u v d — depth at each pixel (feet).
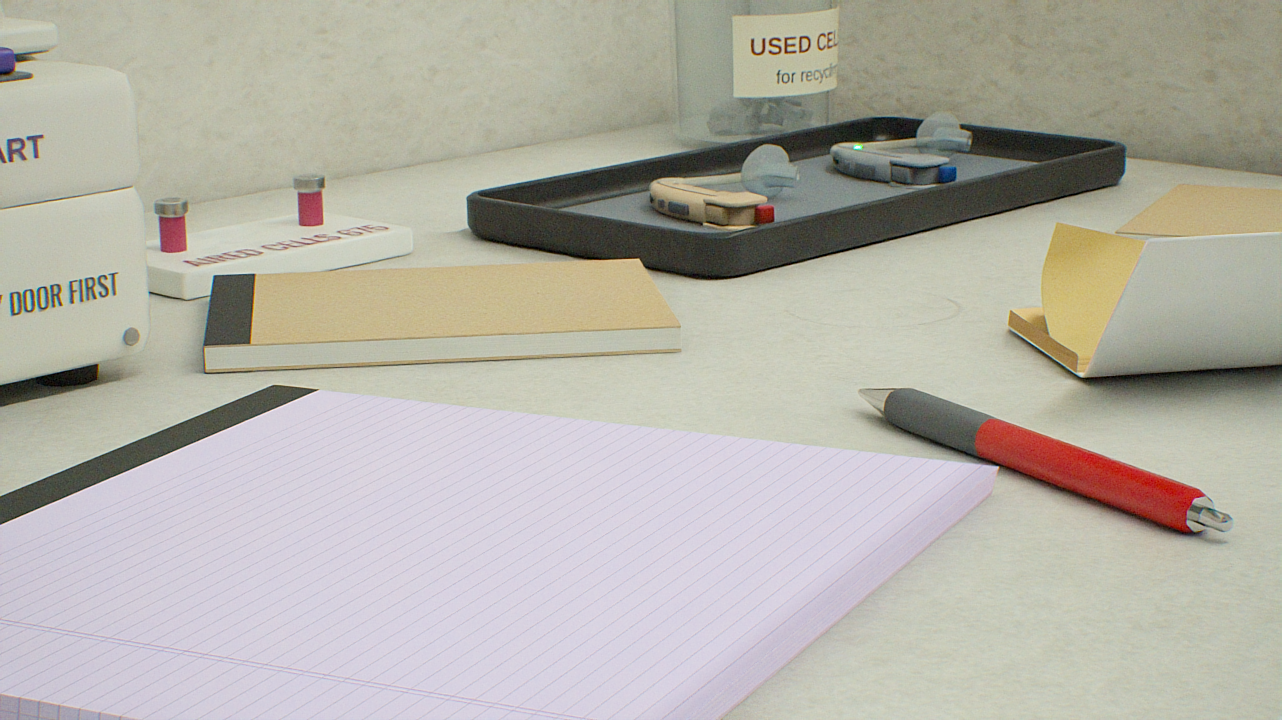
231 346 2.449
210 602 1.737
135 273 2.402
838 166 3.394
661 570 1.787
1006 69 3.740
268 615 1.709
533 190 3.159
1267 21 3.433
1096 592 1.798
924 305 2.690
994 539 1.918
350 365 2.468
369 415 2.205
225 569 1.805
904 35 3.857
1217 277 2.246
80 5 3.182
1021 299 2.711
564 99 3.818
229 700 1.560
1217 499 2.007
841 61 3.950
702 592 1.740
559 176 3.193
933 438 2.169
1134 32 3.579
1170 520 1.919
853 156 3.355
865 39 3.910
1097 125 3.650
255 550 1.846
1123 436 2.187
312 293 2.667
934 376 2.398
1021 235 3.047
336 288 2.689
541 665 1.610
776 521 1.893
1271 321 2.324
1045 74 3.695
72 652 1.646
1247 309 2.300
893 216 3.013
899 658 1.678
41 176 2.311
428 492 1.979
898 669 1.658
